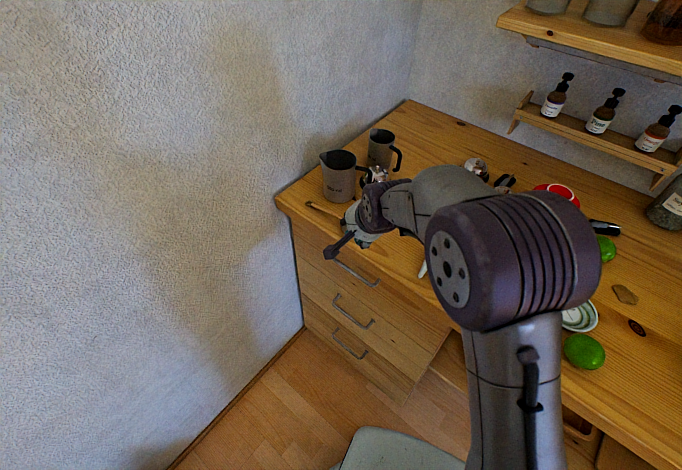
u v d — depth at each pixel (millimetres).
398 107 1176
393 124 1109
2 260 493
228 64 615
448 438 1323
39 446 719
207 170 698
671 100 776
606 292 719
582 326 657
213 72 601
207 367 1091
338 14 764
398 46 1019
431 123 1115
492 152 1020
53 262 551
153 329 810
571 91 890
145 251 680
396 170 920
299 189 910
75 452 813
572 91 889
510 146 1039
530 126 1006
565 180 943
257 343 1288
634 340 653
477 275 209
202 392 1148
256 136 756
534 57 900
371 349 1170
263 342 1325
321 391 1427
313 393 1422
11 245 492
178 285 801
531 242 209
